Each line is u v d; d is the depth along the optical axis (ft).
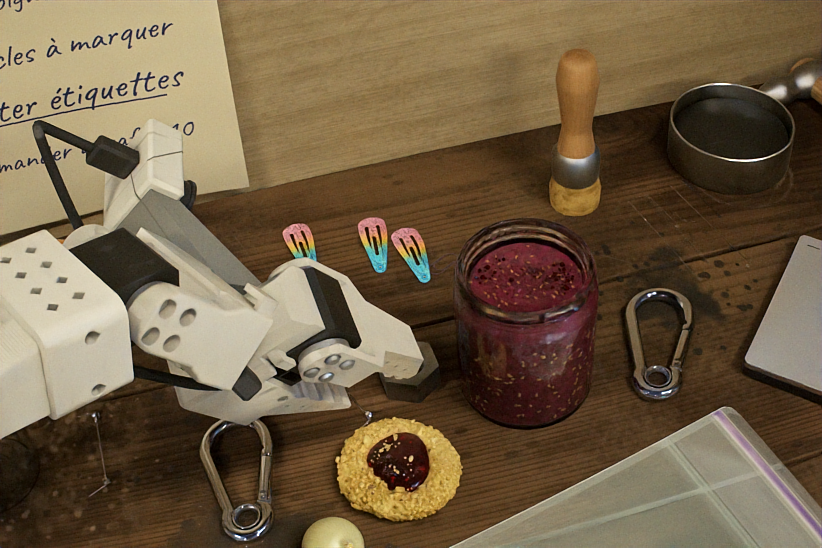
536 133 2.314
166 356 1.039
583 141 1.999
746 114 2.199
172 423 1.831
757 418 1.732
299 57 2.050
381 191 2.218
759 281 1.951
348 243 2.115
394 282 2.028
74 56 1.907
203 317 1.053
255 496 1.710
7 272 0.975
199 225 1.242
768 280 1.951
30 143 2.013
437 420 1.792
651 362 1.839
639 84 2.313
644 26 2.198
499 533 1.626
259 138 2.169
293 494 1.708
